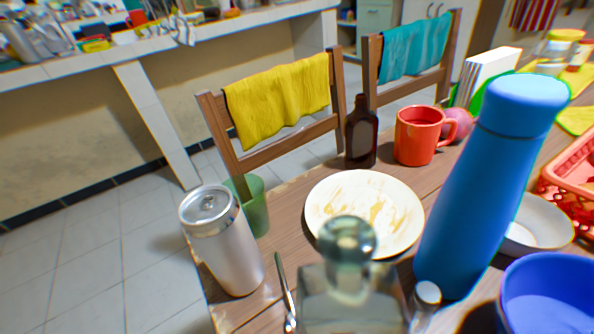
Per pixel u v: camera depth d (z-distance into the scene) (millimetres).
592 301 254
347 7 3281
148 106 1342
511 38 2120
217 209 263
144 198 1715
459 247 241
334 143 1916
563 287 265
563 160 362
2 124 1390
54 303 1199
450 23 847
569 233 304
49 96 1436
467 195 212
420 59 850
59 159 1605
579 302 261
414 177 475
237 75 1948
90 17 3383
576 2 3836
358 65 3182
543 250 291
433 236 263
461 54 2133
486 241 227
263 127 661
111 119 1649
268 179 1693
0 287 1311
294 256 380
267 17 1405
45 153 1552
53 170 1617
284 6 1425
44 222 1663
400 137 474
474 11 1925
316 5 1522
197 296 1130
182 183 1668
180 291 1159
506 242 308
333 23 1686
